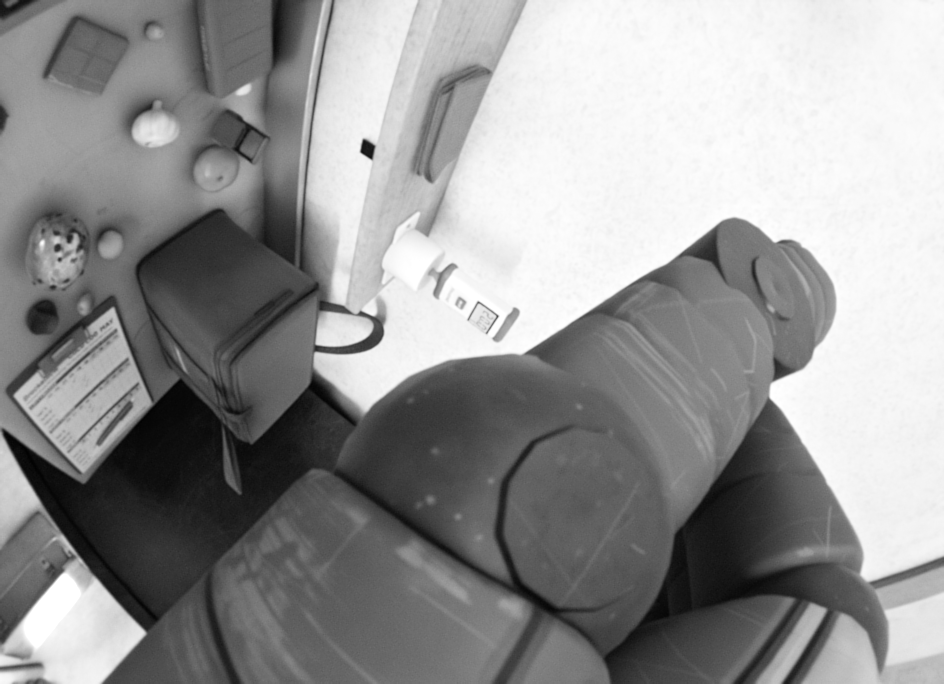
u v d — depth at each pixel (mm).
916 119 208
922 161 226
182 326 500
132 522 730
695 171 371
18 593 956
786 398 473
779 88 275
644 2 284
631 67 334
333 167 601
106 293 464
